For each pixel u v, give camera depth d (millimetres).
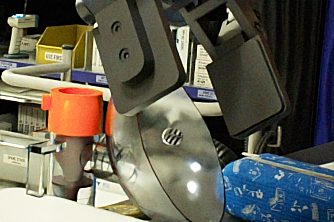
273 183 839
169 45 323
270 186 841
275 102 384
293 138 2639
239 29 410
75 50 3088
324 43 2587
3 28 3822
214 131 3505
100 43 344
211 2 408
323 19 2623
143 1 335
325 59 2571
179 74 318
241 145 3452
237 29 411
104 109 3756
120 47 328
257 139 1540
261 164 868
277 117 385
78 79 3046
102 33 335
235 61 401
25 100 3139
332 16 2552
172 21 432
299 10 2595
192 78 2934
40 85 1509
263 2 2632
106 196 1674
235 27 416
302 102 2622
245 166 867
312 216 809
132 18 328
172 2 430
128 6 330
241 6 406
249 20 405
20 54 3296
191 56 2844
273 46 2634
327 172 851
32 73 1647
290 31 2605
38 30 3890
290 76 2628
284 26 2615
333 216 795
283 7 2611
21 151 3236
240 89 397
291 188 825
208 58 2833
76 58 3100
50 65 1698
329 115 2577
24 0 3847
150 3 332
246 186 861
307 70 2611
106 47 333
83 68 3049
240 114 394
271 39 2642
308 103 2621
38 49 3167
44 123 3543
